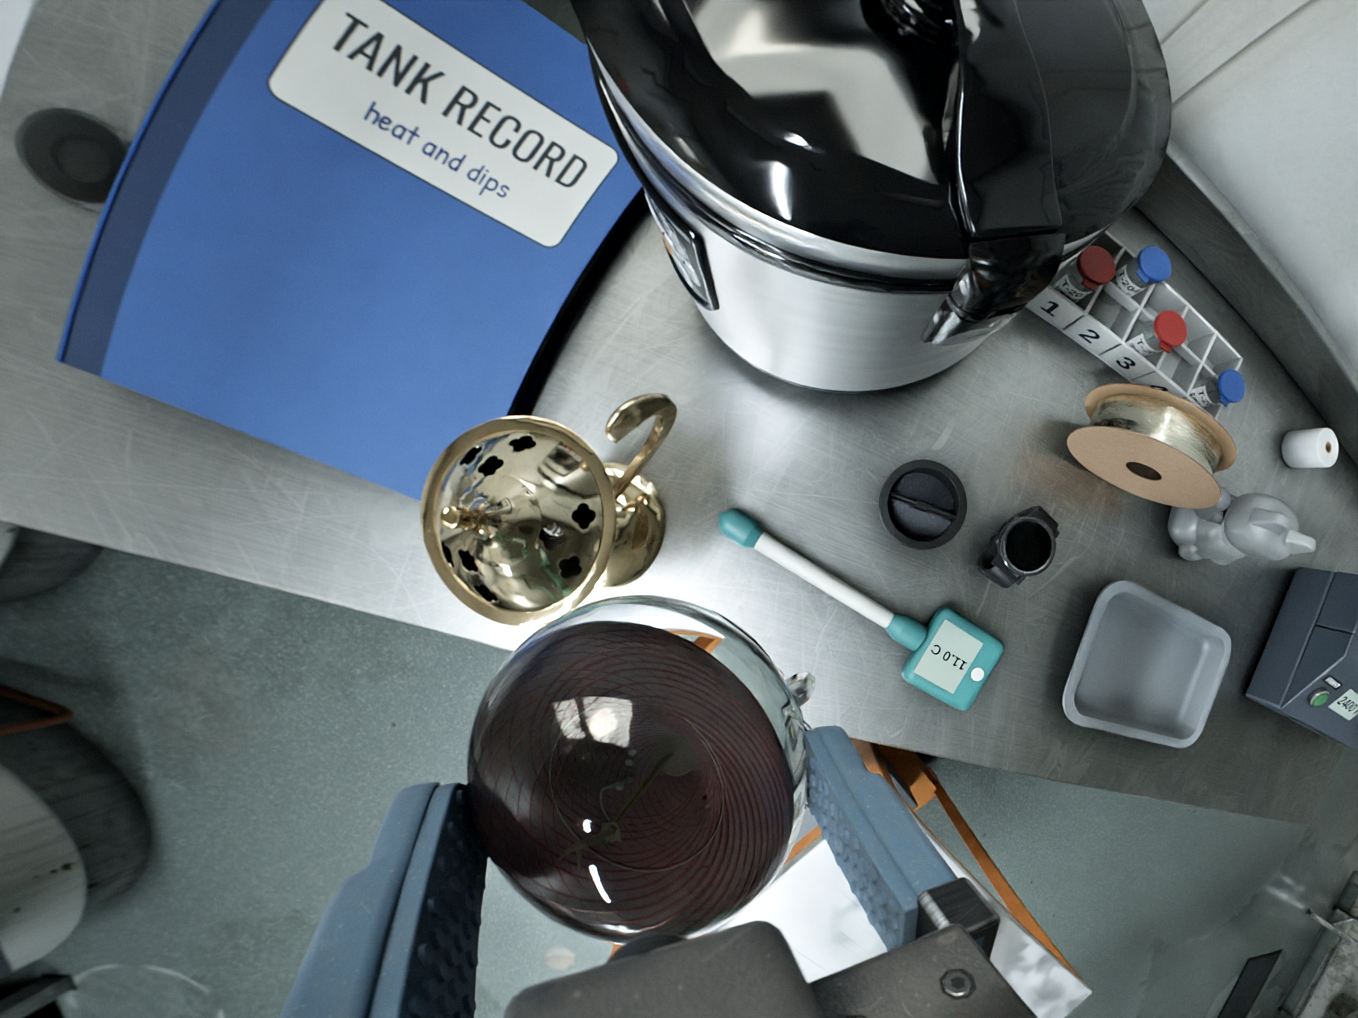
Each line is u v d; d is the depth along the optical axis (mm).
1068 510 425
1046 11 84
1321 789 919
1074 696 497
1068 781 533
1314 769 875
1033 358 348
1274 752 771
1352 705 675
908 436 314
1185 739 586
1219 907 2547
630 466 169
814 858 350
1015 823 1557
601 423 168
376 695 324
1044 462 393
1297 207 305
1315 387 532
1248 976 3113
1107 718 512
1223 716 662
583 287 123
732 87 52
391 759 359
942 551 367
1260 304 422
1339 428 597
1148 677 553
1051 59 97
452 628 135
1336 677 604
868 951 406
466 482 81
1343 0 119
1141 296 346
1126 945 2149
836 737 96
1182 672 584
